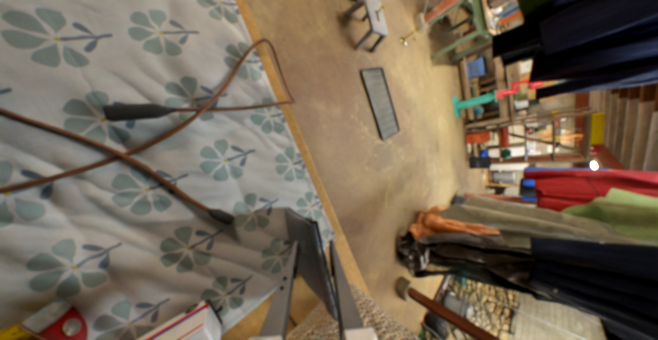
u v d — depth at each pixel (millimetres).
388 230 1711
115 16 109
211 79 152
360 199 1454
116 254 114
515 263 1266
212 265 154
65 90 96
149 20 122
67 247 98
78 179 102
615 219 592
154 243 128
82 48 100
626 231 567
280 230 195
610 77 657
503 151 3349
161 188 131
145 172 125
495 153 4504
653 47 530
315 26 1166
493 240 1298
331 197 1260
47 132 92
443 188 2648
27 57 85
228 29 160
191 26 141
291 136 204
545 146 4140
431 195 2360
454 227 1589
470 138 3390
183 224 141
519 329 2133
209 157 153
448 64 2887
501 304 2521
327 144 1237
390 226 1733
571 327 1914
